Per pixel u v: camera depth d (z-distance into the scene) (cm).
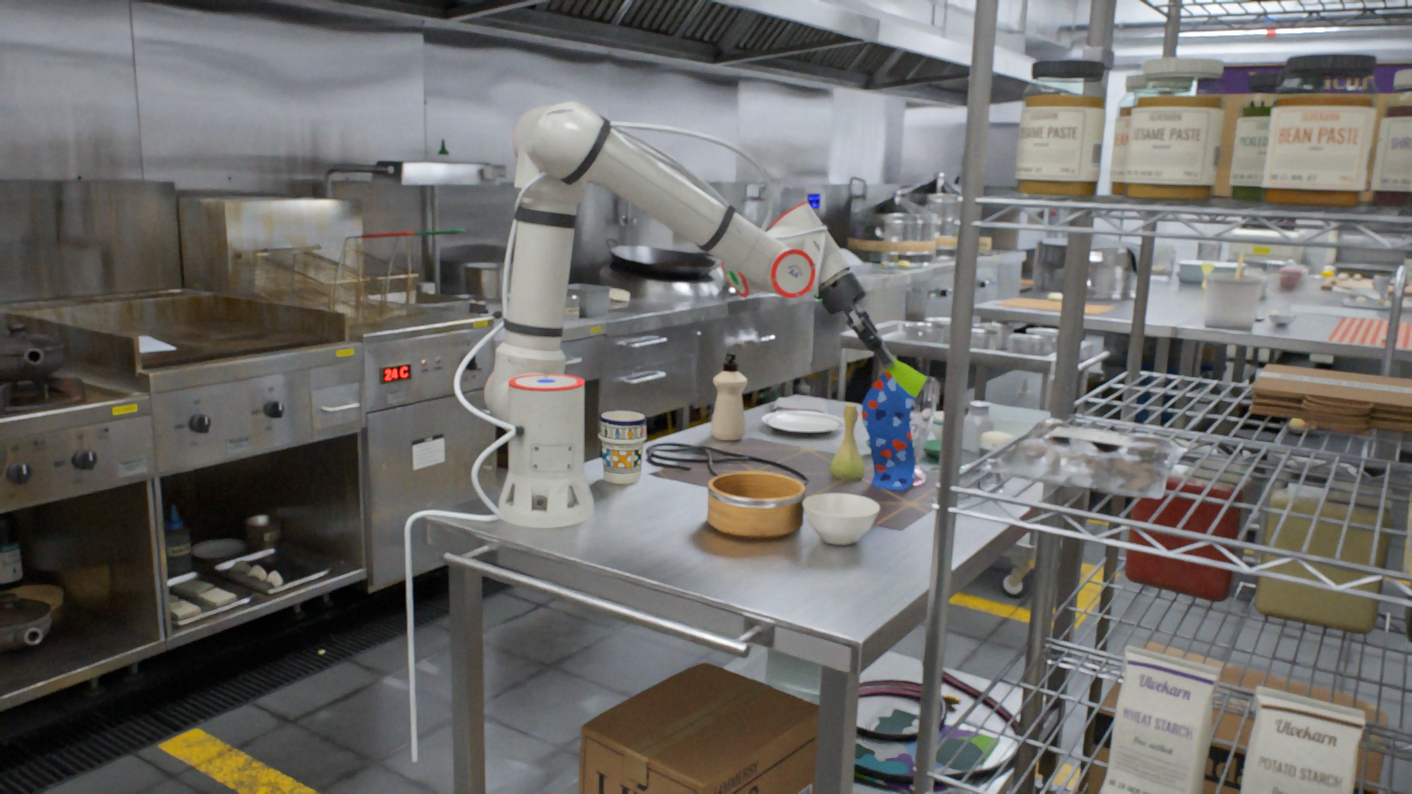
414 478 315.1
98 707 266.3
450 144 434.5
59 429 229.2
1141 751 129.5
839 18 481.6
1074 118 118.6
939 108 843.2
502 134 457.6
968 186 122.4
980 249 777.4
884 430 190.0
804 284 175.2
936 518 131.6
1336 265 756.5
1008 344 365.4
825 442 220.7
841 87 696.3
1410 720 278.2
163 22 331.4
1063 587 230.0
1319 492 186.4
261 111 363.2
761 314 472.2
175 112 338.7
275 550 314.0
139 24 325.5
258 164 365.2
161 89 333.9
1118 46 890.7
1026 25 799.4
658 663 298.4
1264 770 120.0
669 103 551.9
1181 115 113.0
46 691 236.7
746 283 183.2
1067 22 888.0
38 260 300.5
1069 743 262.5
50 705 265.8
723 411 218.8
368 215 391.7
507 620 323.3
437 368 316.4
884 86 710.5
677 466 197.9
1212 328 407.3
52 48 306.2
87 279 312.3
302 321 303.6
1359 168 106.0
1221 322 410.1
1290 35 816.8
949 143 870.1
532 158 167.8
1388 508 177.7
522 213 172.7
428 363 313.2
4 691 231.5
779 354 490.6
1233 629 331.9
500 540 159.7
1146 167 115.9
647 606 145.9
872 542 162.3
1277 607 187.1
